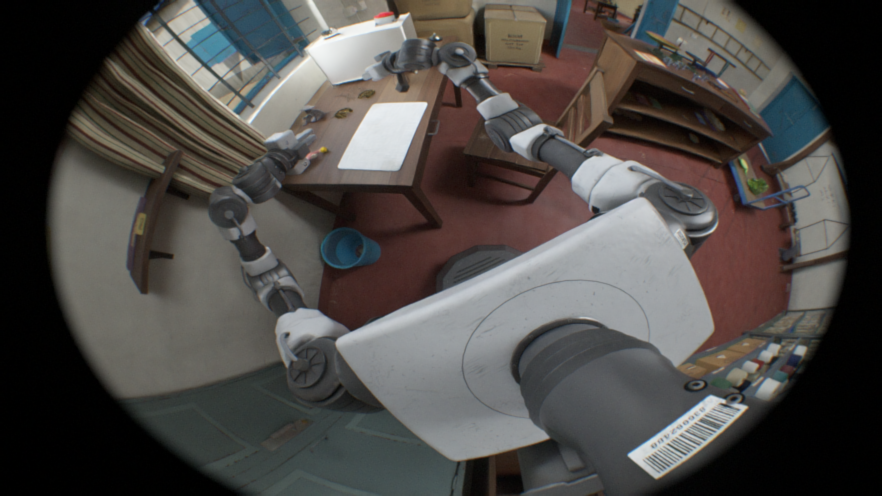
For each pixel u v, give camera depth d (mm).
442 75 816
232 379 447
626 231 127
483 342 118
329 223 1313
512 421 96
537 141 344
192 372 311
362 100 816
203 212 522
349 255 1388
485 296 126
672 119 997
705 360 680
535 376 75
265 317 798
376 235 1431
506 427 94
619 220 130
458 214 1413
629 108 1046
